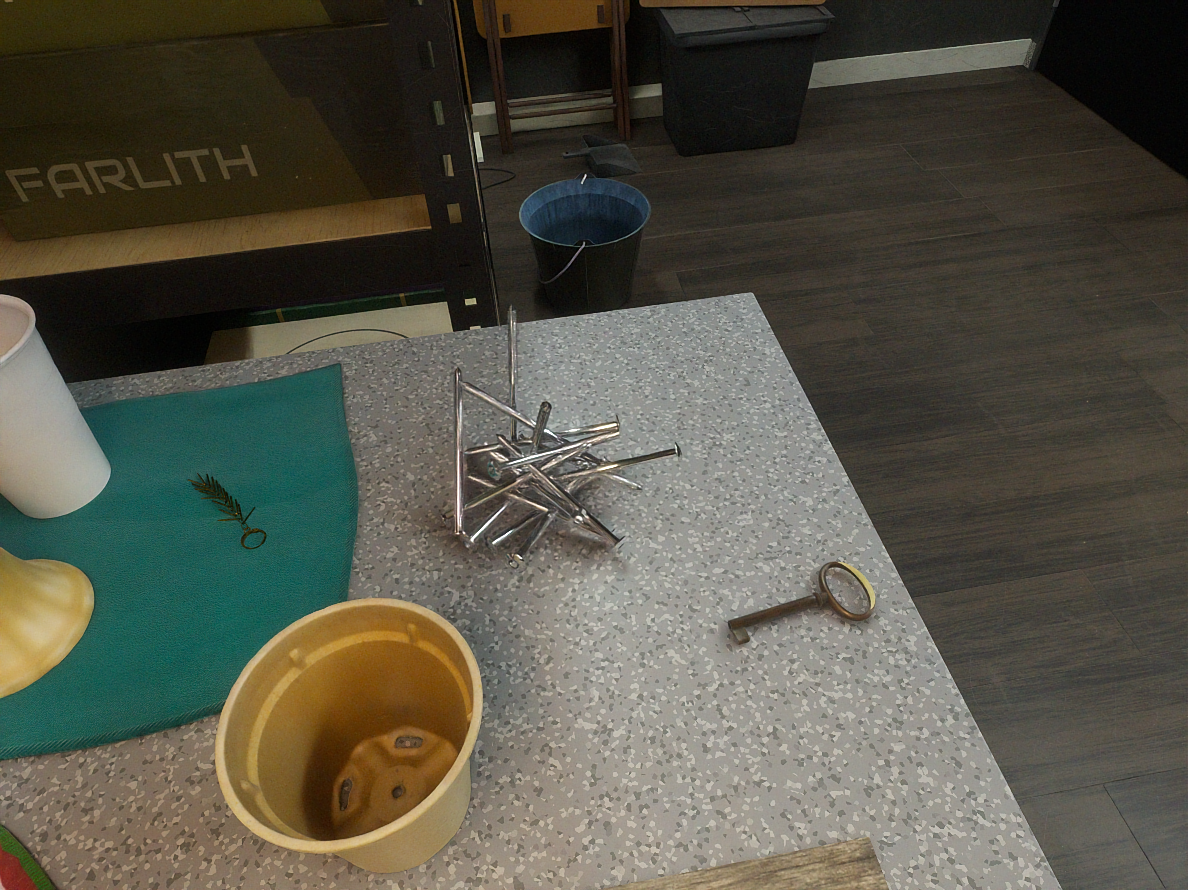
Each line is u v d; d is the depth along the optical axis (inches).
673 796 13.54
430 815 11.37
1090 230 88.22
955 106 110.22
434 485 18.54
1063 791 47.75
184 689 15.12
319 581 16.68
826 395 71.84
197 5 20.70
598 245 73.05
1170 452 65.66
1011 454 66.18
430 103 23.36
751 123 101.18
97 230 24.50
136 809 13.73
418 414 20.20
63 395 17.13
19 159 22.67
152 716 14.74
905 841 12.92
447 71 20.79
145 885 12.90
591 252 74.03
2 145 22.34
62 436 17.18
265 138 23.33
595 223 84.08
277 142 23.46
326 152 23.90
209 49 21.28
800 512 17.59
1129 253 84.98
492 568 16.88
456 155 22.44
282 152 23.69
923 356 74.95
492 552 17.01
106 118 22.27
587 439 17.99
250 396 20.69
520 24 99.19
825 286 83.03
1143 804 47.04
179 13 20.76
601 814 13.38
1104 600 56.46
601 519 17.67
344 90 22.56
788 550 16.91
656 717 14.50
